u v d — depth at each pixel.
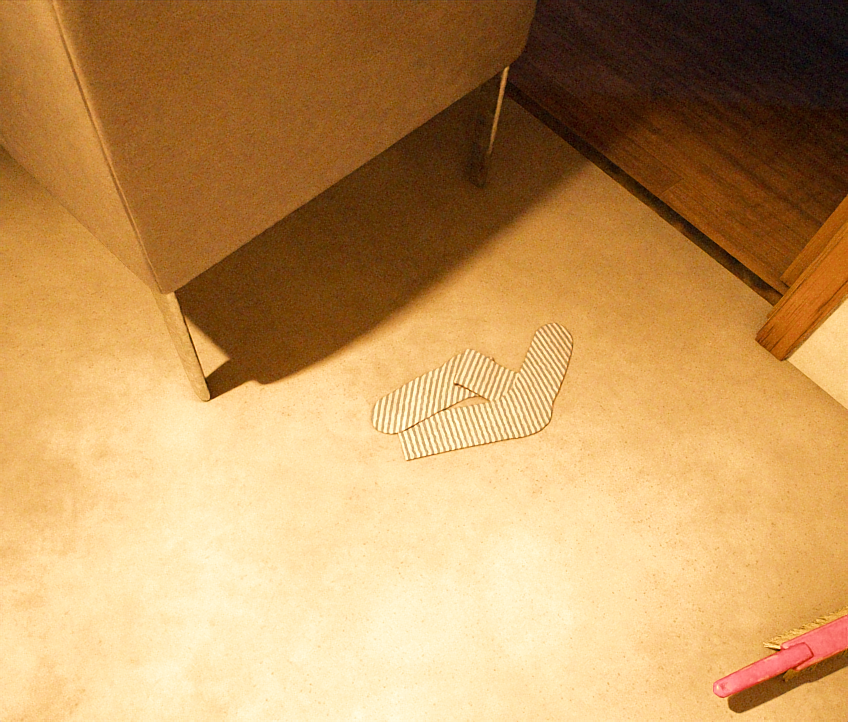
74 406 1.105
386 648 0.961
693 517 1.093
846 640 0.955
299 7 0.724
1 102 0.797
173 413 1.112
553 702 0.943
